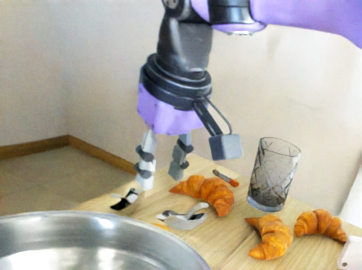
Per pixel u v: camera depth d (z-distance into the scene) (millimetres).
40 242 367
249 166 2085
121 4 1856
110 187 2163
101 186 2142
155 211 682
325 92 1766
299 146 1937
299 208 879
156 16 1830
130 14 1865
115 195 598
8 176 1951
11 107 1990
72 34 2017
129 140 2245
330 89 1753
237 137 346
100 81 2104
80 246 391
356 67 1673
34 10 1940
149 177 423
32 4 1928
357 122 1789
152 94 342
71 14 1965
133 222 397
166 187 763
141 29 1885
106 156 2350
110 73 2060
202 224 696
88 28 1971
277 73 1790
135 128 2189
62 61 2116
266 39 1729
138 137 2214
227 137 337
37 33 1976
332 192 2009
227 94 1917
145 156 395
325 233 794
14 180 1939
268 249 651
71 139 2368
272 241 652
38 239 365
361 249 696
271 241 653
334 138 1861
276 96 1846
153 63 339
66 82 2176
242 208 792
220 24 278
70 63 2106
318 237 796
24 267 363
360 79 1692
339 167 1927
